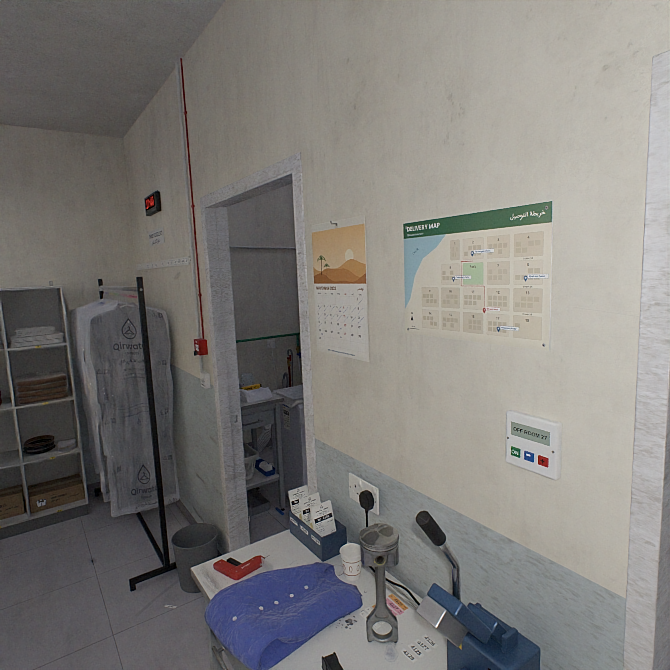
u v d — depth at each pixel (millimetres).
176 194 2852
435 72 1102
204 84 2289
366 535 1119
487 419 1087
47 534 3391
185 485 3440
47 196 3618
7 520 3387
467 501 1167
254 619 1161
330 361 1619
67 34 2212
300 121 1609
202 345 2667
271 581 1321
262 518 3488
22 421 3648
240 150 2032
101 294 3830
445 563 1256
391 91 1229
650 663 839
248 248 4582
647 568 825
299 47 1564
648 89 749
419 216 1195
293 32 1585
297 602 1263
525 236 951
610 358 844
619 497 858
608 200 817
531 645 929
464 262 1087
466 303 1095
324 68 1462
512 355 1013
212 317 2545
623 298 815
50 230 3649
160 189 3128
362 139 1348
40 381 3388
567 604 969
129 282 4008
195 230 2626
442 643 1153
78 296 3799
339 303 1522
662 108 732
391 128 1244
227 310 2601
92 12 2039
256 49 1813
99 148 3790
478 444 1118
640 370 799
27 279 3593
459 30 1033
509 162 968
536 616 1035
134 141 3572
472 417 1124
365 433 1495
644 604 836
